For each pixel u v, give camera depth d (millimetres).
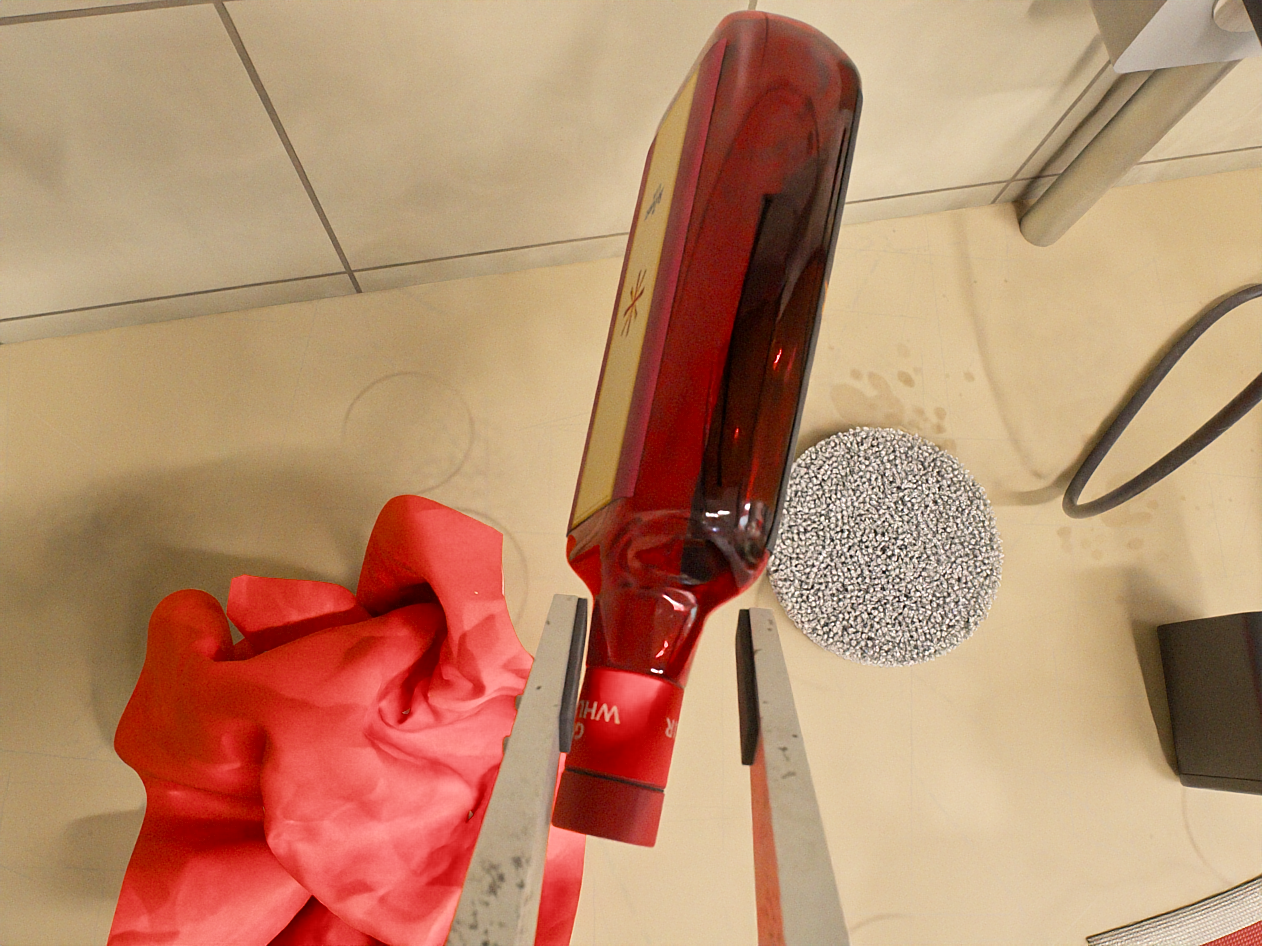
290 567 368
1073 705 379
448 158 319
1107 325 424
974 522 383
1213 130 406
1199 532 402
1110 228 437
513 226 370
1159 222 440
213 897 300
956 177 403
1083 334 422
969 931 354
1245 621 334
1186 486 407
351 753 289
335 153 304
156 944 285
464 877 311
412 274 392
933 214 431
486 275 406
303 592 325
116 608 359
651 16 271
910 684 376
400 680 336
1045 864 362
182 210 317
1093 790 371
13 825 337
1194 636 360
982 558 377
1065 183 393
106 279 349
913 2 288
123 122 271
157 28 240
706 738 364
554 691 156
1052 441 407
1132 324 425
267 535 370
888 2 285
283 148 296
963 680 378
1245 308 432
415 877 312
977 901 357
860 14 288
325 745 286
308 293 390
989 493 399
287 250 355
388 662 306
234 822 339
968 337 417
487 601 287
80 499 368
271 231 340
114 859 337
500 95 292
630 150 335
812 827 132
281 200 323
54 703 348
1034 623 386
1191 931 359
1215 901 362
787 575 371
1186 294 431
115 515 367
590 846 351
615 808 161
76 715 348
